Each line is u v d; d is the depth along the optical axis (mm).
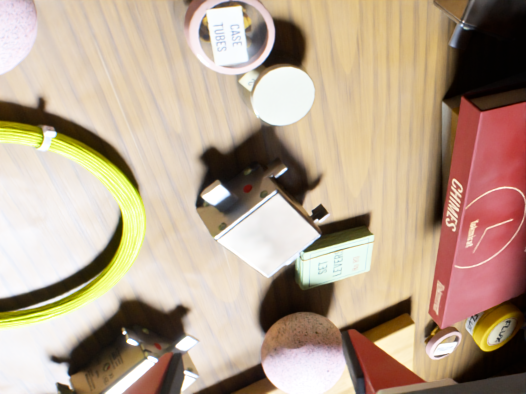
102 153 292
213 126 317
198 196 339
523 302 673
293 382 418
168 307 378
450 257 418
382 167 409
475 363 702
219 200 329
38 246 303
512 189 402
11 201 281
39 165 278
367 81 356
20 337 330
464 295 455
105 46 263
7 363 336
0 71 206
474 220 399
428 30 358
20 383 349
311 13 308
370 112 372
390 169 414
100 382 356
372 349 158
